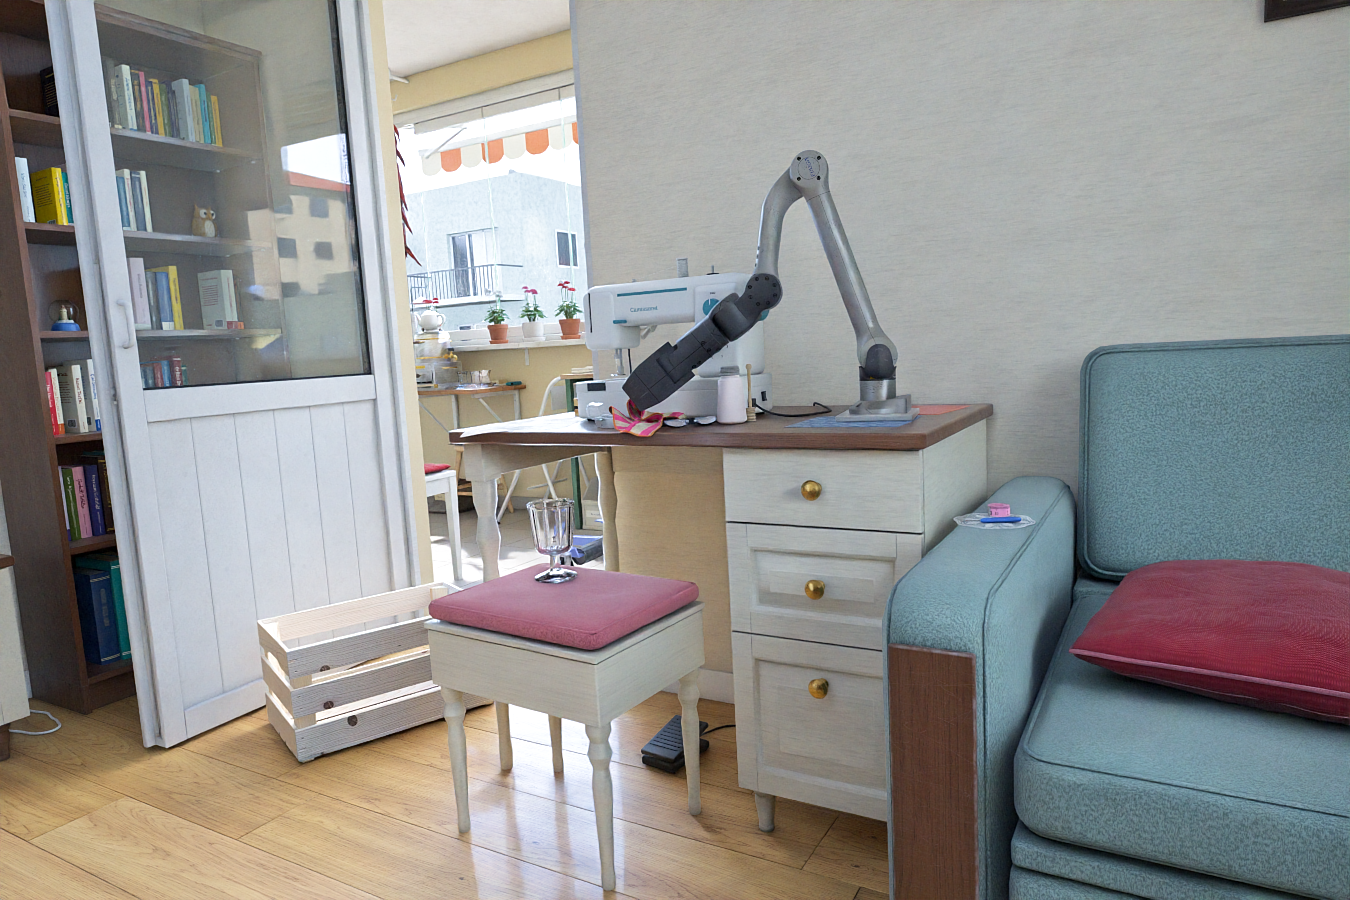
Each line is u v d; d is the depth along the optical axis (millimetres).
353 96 2558
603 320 1842
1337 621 964
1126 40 1588
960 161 1760
